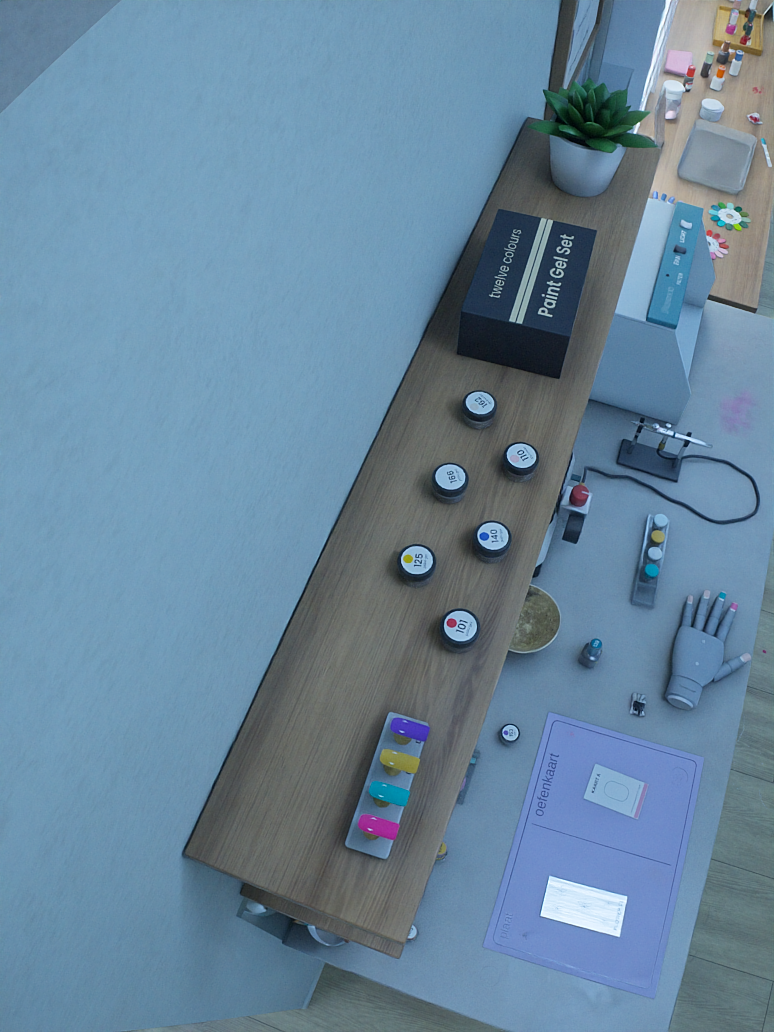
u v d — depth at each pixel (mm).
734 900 2032
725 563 1506
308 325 516
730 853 2091
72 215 265
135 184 293
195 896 675
